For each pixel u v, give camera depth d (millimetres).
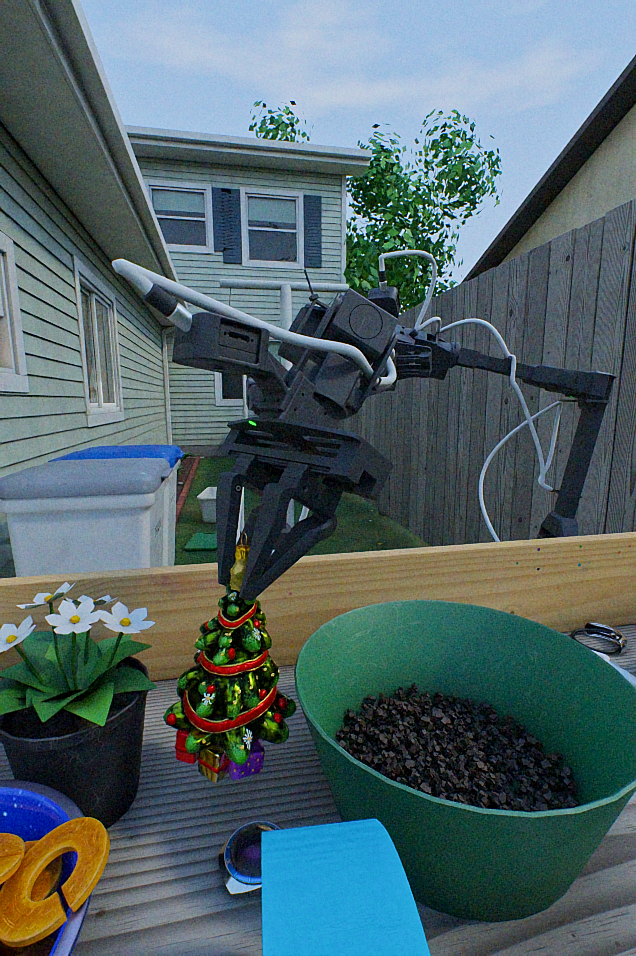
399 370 728
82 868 210
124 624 311
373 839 169
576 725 339
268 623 489
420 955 130
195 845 300
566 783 317
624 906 262
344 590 500
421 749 341
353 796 260
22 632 295
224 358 254
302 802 332
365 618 418
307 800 333
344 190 8703
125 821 318
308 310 378
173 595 464
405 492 3745
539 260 2091
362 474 275
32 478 1410
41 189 2804
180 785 347
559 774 330
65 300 3191
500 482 2452
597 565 562
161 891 272
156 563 1724
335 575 495
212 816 321
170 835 307
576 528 808
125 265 231
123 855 294
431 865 242
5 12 1639
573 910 261
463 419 2803
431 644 426
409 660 424
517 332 2265
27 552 1444
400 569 509
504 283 2352
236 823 315
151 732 403
